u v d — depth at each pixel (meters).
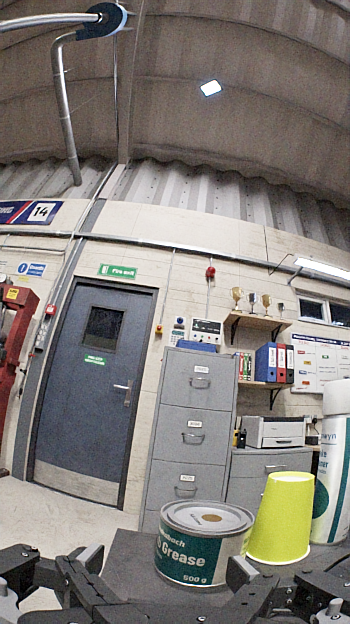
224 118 2.695
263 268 2.471
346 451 0.211
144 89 2.397
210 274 2.284
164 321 2.094
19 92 2.102
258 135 2.837
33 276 2.143
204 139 3.004
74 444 1.613
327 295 2.443
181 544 0.138
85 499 1.422
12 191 2.864
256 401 1.871
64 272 2.184
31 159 3.174
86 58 1.863
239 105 2.494
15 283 2.086
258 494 1.092
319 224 3.035
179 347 1.474
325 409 0.264
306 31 1.176
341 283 2.477
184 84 2.299
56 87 1.465
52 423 1.657
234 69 2.027
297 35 1.291
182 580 0.114
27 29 1.024
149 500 0.986
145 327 2.116
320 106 2.184
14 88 2.000
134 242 2.399
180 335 2.022
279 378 1.677
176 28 1.527
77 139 3.020
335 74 1.654
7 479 1.219
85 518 1.108
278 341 2.126
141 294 2.250
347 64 1.345
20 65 1.649
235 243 2.576
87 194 2.890
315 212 3.157
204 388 1.289
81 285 2.224
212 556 0.126
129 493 1.451
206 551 0.129
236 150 3.073
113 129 2.932
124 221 2.554
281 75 1.955
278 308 2.118
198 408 1.239
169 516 0.171
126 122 2.505
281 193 3.303
